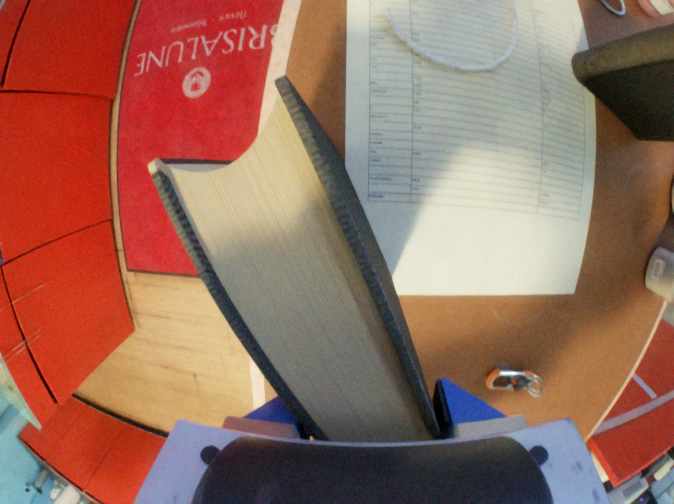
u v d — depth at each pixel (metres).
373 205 0.260
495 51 0.198
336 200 0.067
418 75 0.214
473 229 0.265
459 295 0.291
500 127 0.227
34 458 0.973
